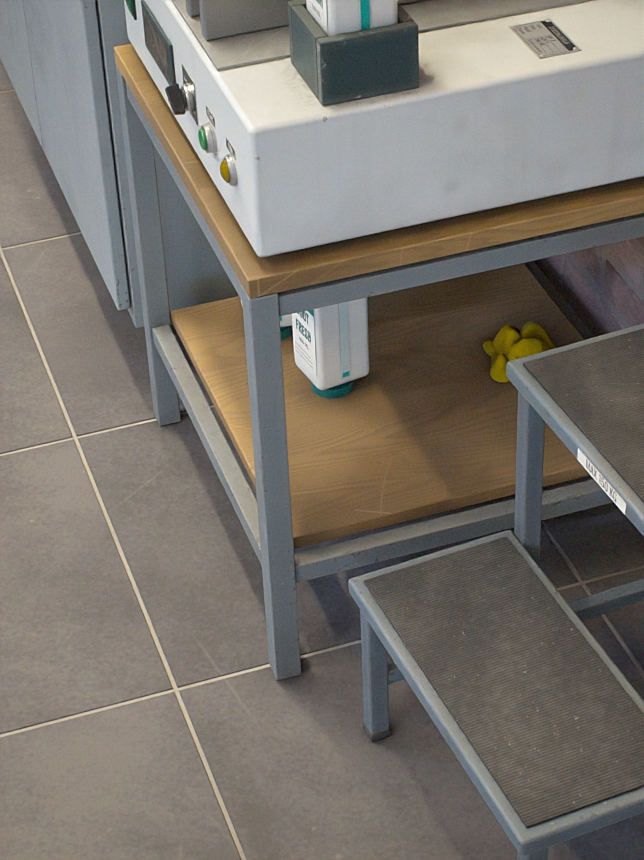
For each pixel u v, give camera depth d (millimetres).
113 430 2651
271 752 2179
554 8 2032
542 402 1932
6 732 2219
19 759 2184
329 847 2069
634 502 1805
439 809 2105
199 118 2053
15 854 2077
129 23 2300
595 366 1968
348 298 1994
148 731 2211
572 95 1951
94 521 2502
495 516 2234
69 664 2300
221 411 2378
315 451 2308
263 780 2147
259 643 2316
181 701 2248
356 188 1932
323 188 1919
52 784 2153
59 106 2728
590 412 1909
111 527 2494
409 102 1896
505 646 1974
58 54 2632
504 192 1992
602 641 2297
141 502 2529
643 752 1855
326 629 2330
